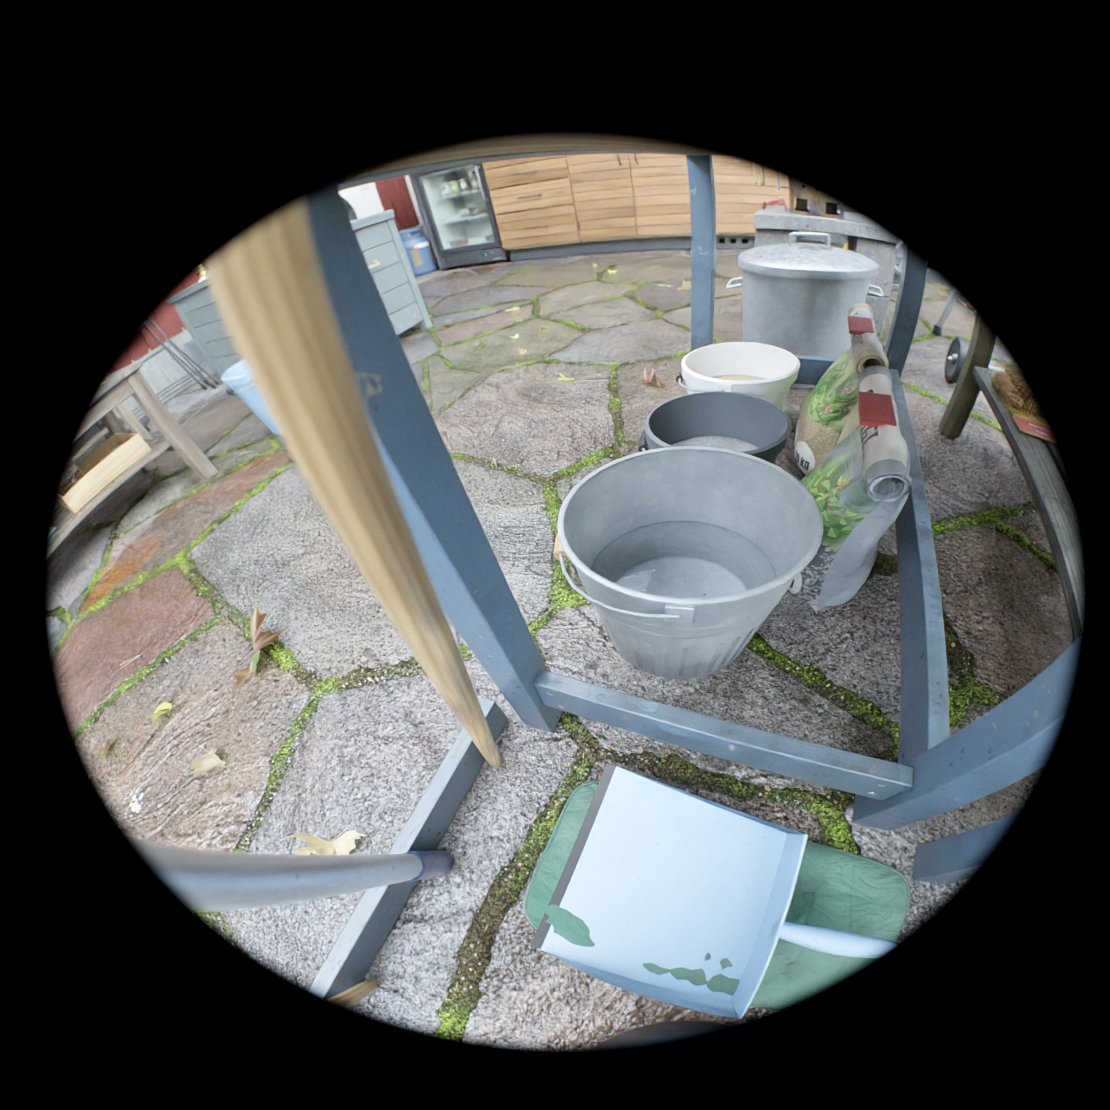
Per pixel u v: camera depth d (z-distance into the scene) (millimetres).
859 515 543
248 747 663
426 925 470
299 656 774
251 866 153
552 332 1730
